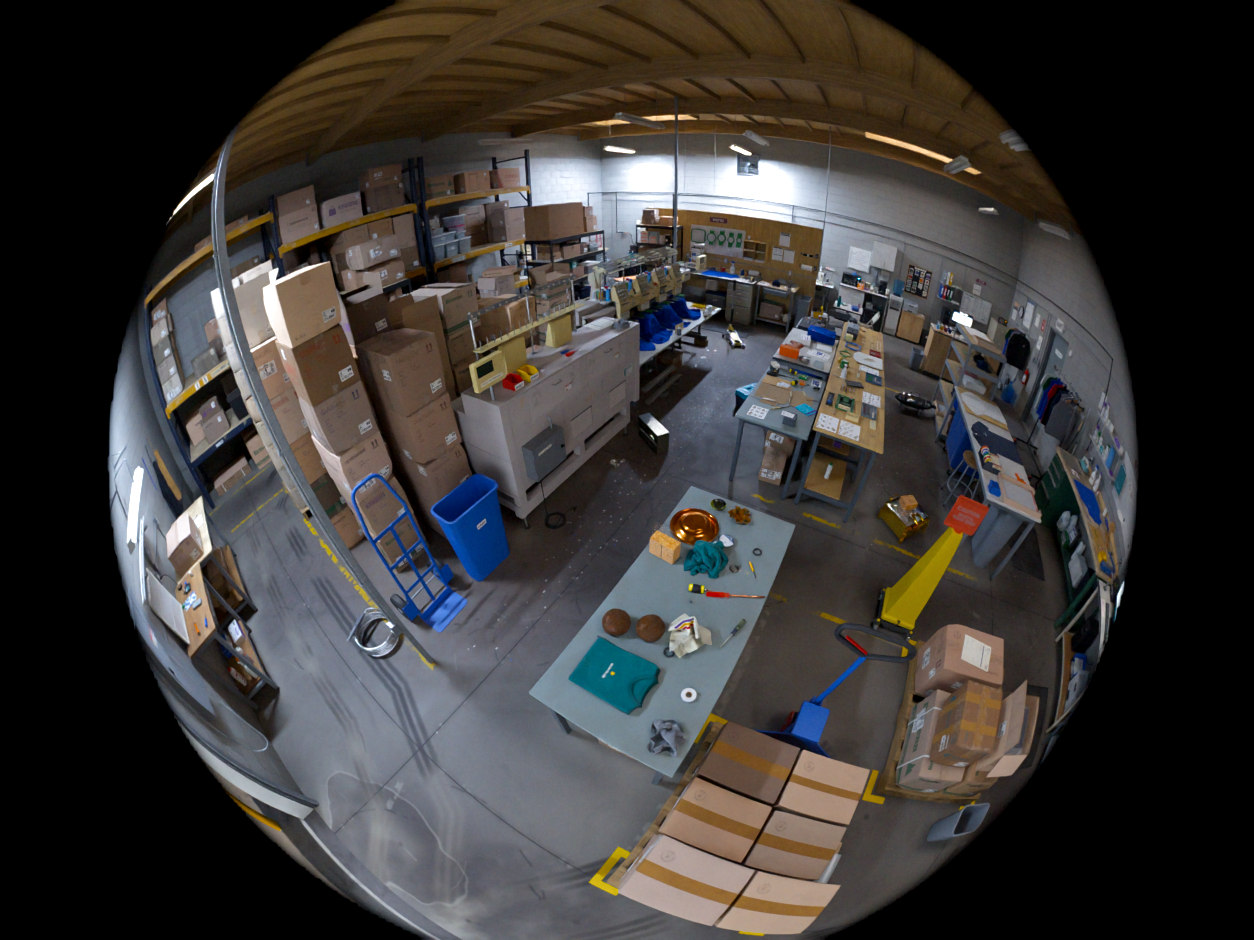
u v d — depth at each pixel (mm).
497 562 3188
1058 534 2744
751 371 5973
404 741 1977
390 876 1109
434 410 2721
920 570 2254
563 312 3311
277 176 3322
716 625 1931
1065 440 3229
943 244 6231
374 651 2415
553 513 3686
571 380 3224
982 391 3883
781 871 1089
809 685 2314
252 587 2755
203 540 2106
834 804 1345
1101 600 1217
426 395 2615
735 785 1535
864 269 7798
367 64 1602
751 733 1759
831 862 1216
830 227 7688
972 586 2715
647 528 3541
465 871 1312
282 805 1070
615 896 1271
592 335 3591
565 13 1392
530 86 3766
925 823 1231
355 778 1667
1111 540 1597
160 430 2923
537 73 3392
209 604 1672
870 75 1997
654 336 4935
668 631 1918
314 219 3741
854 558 3153
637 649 1843
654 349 4711
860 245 7521
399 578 3059
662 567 2238
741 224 7080
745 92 4007
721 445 4478
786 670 2428
